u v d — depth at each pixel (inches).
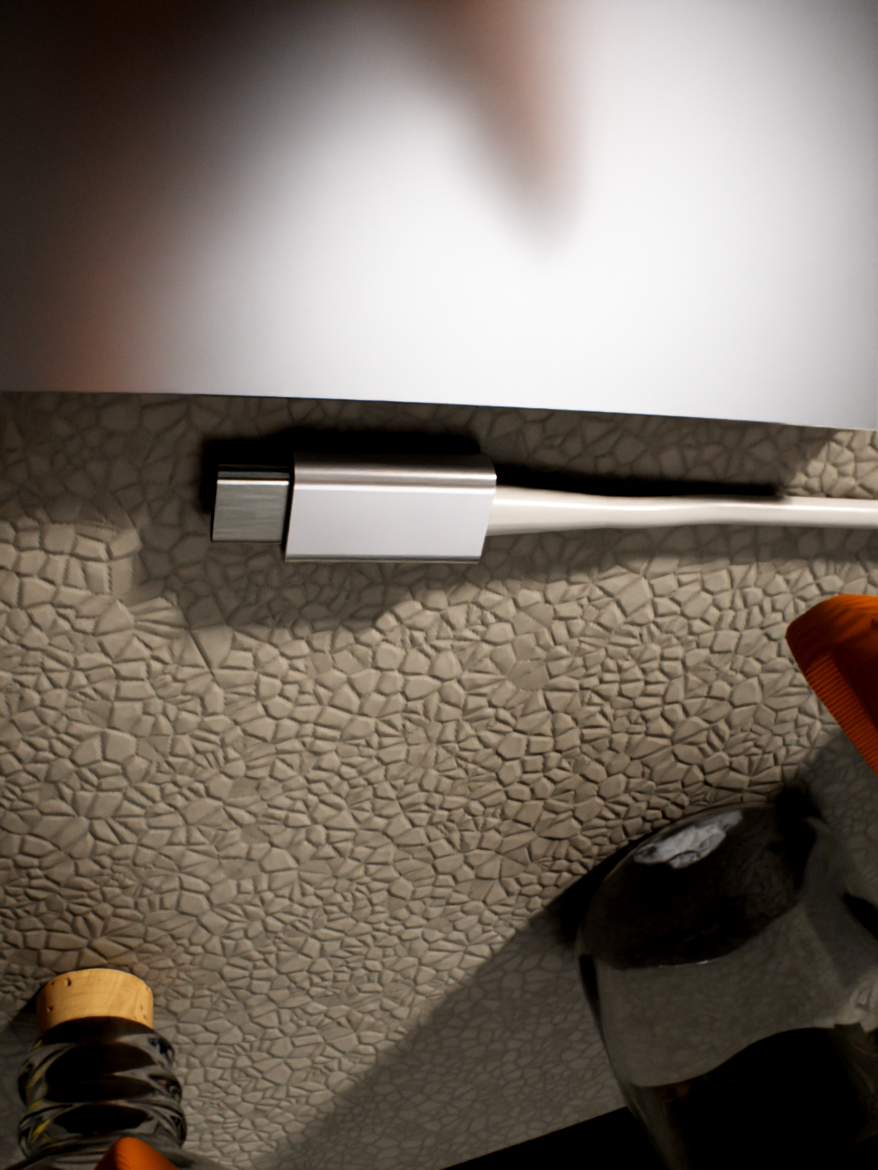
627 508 4.93
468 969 6.88
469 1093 7.74
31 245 3.61
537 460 4.89
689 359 4.36
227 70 3.42
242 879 6.02
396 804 5.92
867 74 3.81
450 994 7.00
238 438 4.55
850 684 2.84
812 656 3.00
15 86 3.30
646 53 3.63
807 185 4.02
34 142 3.42
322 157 3.64
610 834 6.41
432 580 5.14
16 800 5.40
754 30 3.65
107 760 5.37
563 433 4.84
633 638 5.59
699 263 4.13
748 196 4.01
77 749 5.29
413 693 5.51
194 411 4.44
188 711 5.30
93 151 3.47
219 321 3.90
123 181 3.55
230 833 5.81
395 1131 7.86
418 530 4.69
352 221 3.79
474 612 5.30
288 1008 6.76
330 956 6.55
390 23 3.43
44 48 3.26
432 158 3.71
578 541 5.18
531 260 4.00
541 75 3.62
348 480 4.50
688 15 3.58
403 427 4.67
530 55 3.57
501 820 6.16
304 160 3.63
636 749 6.05
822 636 3.04
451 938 6.67
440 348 4.13
